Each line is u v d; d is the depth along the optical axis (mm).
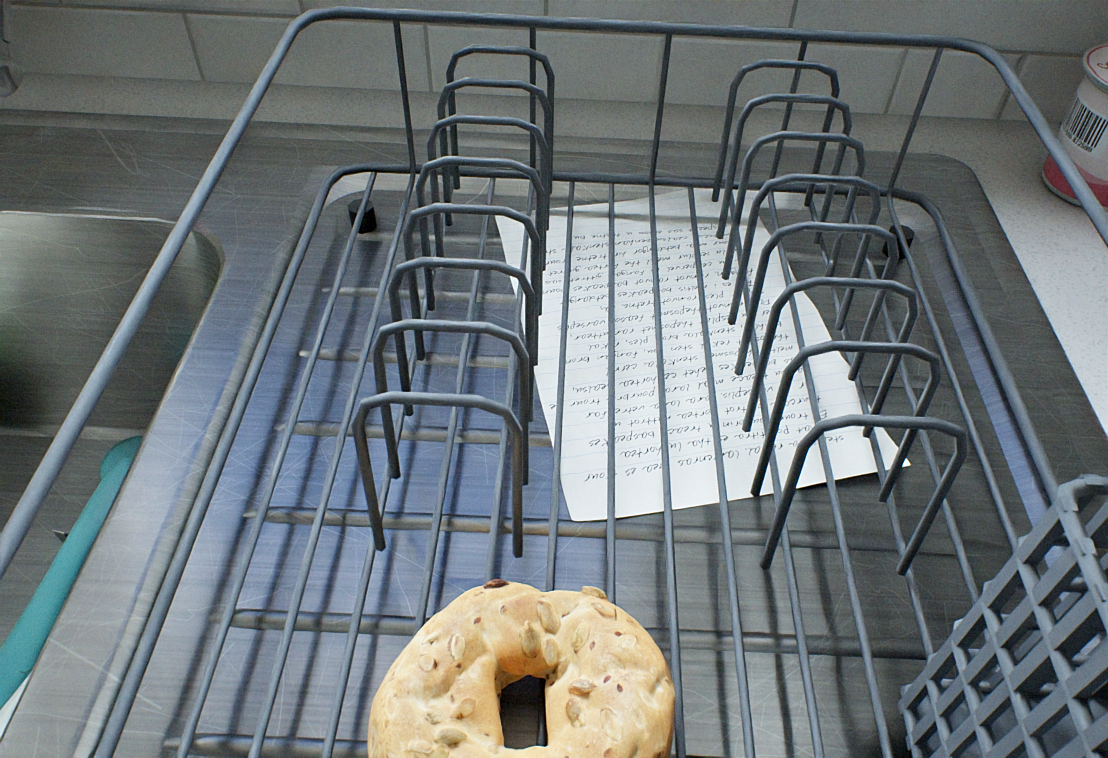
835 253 405
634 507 348
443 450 366
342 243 457
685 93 555
